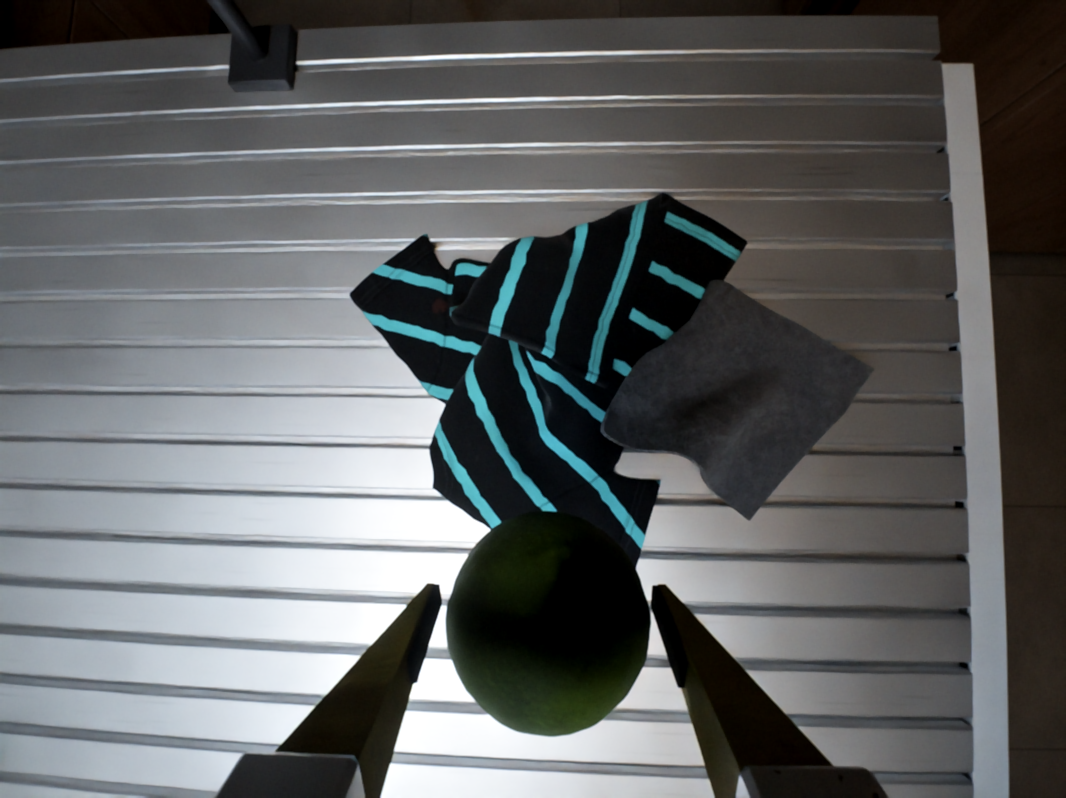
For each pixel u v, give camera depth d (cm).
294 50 41.5
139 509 39.7
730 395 35.9
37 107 42.9
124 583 40.6
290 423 39.5
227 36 42.3
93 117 42.7
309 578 38.6
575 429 36.8
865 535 36.6
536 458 37.8
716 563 37.0
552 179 39.8
